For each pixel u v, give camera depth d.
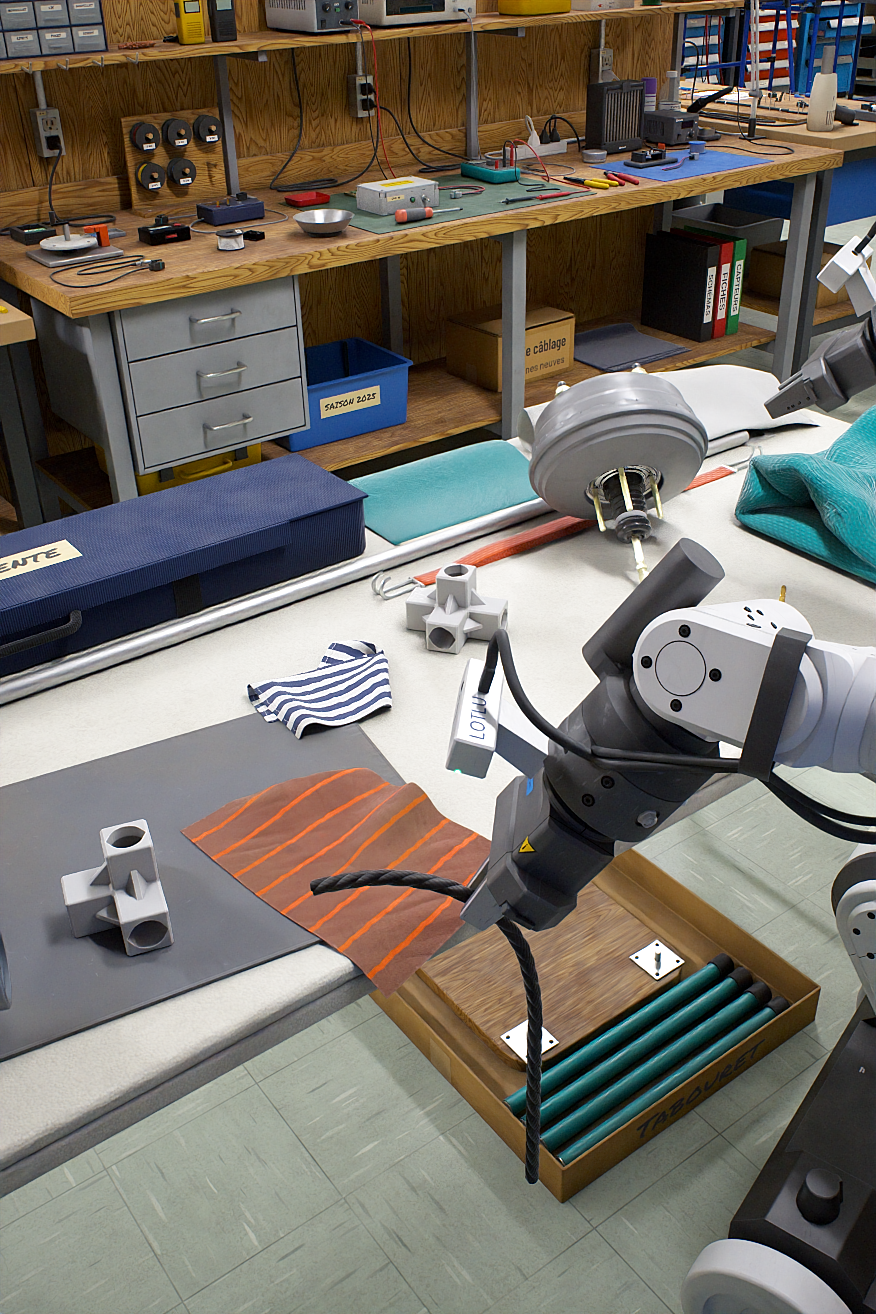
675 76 3.897
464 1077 1.691
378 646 1.307
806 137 3.765
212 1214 1.575
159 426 2.698
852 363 1.226
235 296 2.679
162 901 0.940
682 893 1.983
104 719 1.225
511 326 3.212
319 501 1.469
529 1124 0.955
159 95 3.096
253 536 1.402
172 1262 1.520
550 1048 1.751
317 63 3.311
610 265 4.246
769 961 1.861
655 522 1.585
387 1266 1.509
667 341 3.923
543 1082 1.703
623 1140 1.605
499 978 1.869
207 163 3.126
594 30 3.806
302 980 0.922
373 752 1.162
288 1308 1.467
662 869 2.116
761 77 9.514
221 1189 1.605
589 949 1.917
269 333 2.766
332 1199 1.589
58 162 3.016
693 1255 1.513
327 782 1.100
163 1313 1.465
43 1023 0.886
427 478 1.678
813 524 1.503
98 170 3.081
